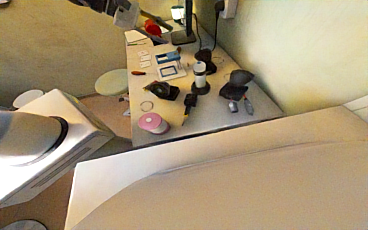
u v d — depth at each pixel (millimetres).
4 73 1082
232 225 56
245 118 416
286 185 74
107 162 247
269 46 366
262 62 417
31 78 1183
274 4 305
